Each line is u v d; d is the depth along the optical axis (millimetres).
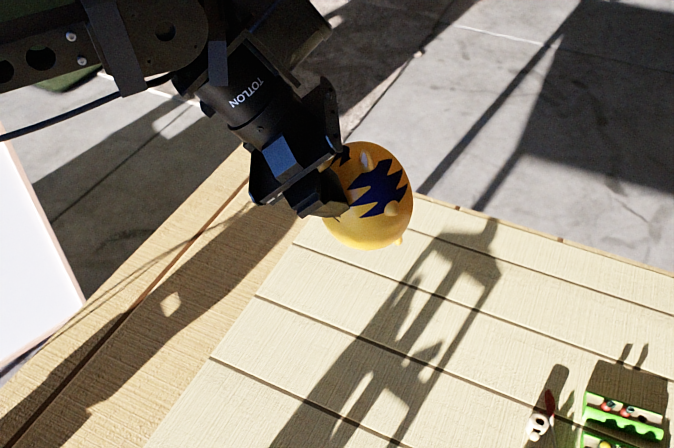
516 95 2969
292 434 791
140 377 851
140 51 393
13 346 1705
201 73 426
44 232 1592
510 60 3227
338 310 941
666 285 987
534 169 2540
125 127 2729
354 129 2736
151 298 956
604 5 3755
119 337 900
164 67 408
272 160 477
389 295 965
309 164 470
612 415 795
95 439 783
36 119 2767
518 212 2342
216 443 781
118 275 990
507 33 3459
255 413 812
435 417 811
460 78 3082
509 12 3664
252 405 821
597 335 913
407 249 1040
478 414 815
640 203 2390
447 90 2996
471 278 993
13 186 1457
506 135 2719
